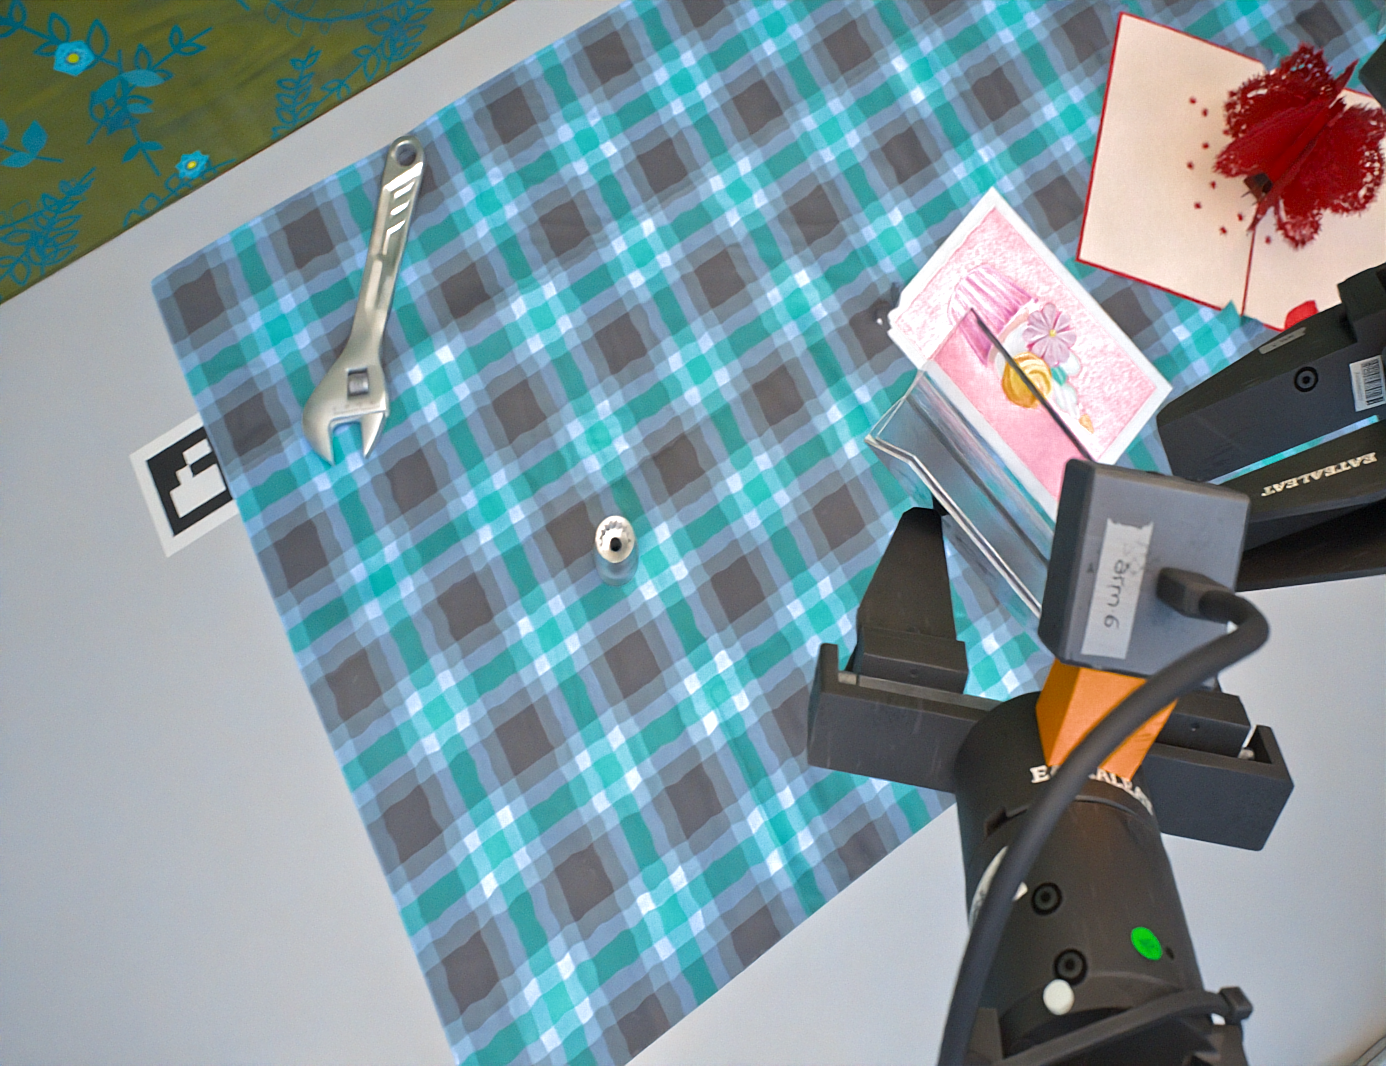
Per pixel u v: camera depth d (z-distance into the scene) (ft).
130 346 2.544
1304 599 2.487
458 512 2.478
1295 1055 2.284
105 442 2.495
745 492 2.505
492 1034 2.252
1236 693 2.439
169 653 2.400
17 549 2.439
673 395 2.549
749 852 2.340
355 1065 2.236
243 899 2.297
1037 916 0.915
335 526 2.465
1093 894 0.907
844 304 2.606
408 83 2.703
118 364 2.534
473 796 2.350
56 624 2.407
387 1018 2.256
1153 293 2.632
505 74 2.712
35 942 2.270
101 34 2.168
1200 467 1.408
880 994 2.289
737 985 2.286
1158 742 1.141
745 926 2.308
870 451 2.533
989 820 1.025
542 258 2.611
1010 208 2.659
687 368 2.564
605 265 2.612
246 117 2.549
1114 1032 0.815
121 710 2.372
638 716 2.393
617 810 2.351
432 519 2.474
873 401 2.558
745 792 2.365
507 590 2.445
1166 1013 0.826
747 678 2.415
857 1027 2.275
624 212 2.641
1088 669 0.937
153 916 2.286
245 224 2.612
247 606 2.425
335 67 2.588
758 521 2.492
